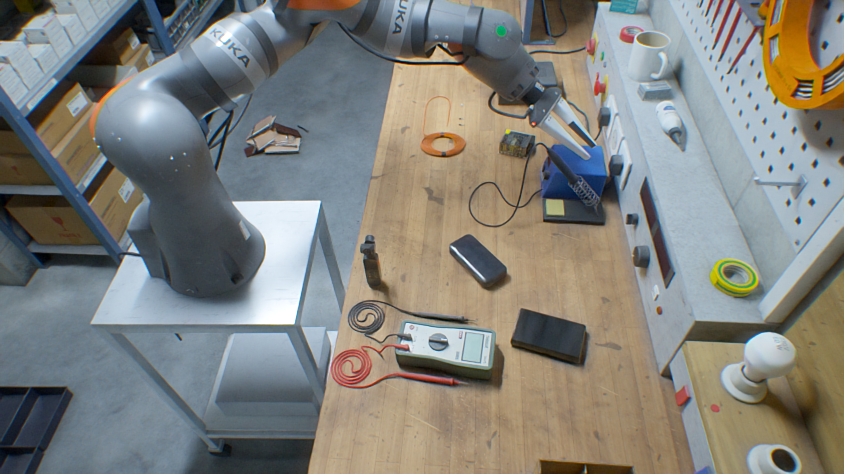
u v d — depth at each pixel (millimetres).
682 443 886
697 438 760
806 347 727
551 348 987
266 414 1650
